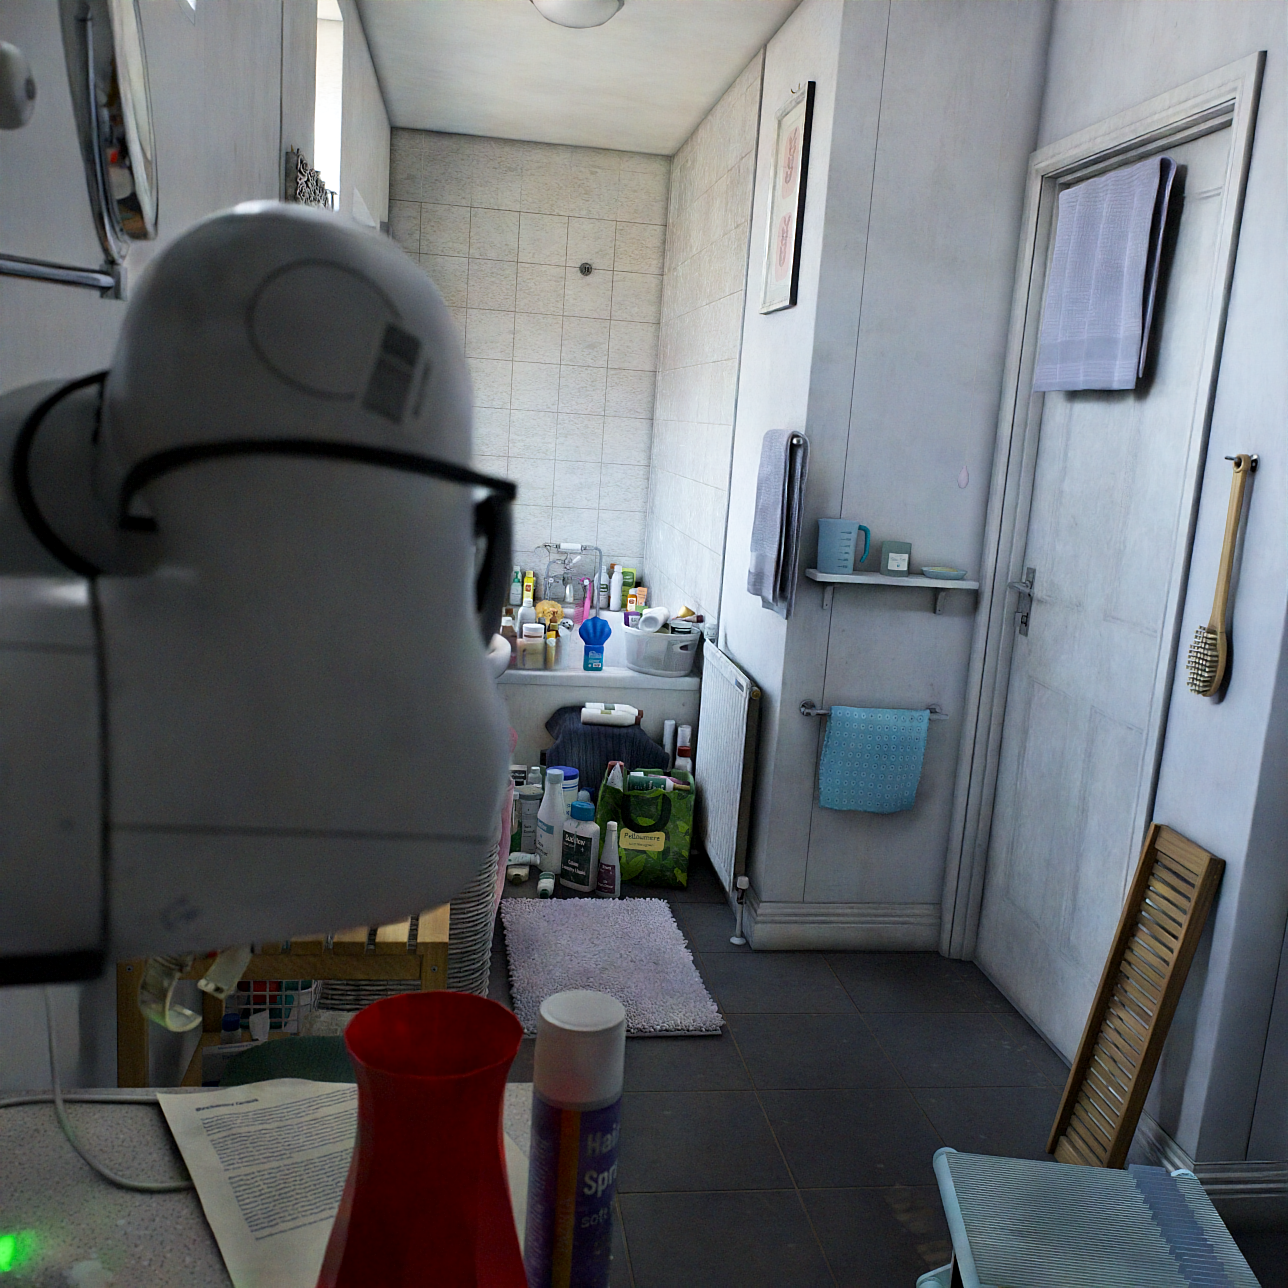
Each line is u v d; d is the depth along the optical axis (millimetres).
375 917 263
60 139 1091
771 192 3407
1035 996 2947
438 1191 546
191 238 265
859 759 3137
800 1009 2948
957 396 3077
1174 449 2474
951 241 3002
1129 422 2639
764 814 3263
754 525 3178
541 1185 682
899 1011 2973
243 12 1888
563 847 3596
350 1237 555
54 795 218
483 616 305
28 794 216
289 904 246
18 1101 880
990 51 2931
